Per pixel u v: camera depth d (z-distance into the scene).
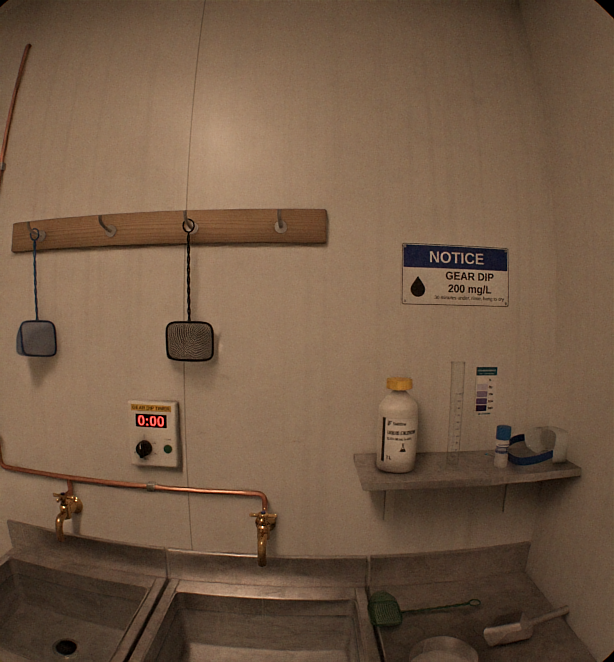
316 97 1.060
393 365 1.089
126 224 1.062
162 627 0.902
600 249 0.856
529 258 1.071
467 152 1.061
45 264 1.089
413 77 1.053
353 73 1.055
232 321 1.089
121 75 1.061
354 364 1.090
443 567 1.093
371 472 0.958
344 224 1.074
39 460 1.115
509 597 0.974
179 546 1.119
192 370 1.096
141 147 1.071
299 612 1.045
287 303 1.085
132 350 1.096
